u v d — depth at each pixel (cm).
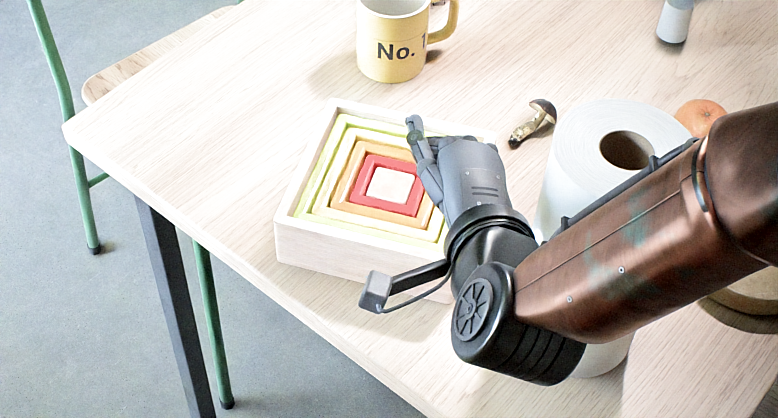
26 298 188.0
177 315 135.3
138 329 181.7
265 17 118.1
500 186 72.0
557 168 69.9
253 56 113.8
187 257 191.3
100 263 191.9
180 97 110.4
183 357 144.3
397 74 107.9
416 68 108.4
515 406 83.6
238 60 113.5
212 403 158.2
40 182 206.6
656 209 48.0
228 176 102.4
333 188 93.3
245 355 176.6
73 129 108.5
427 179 74.1
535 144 102.1
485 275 62.0
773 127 41.0
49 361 178.7
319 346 176.6
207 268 144.1
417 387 85.5
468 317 61.7
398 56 105.8
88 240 189.9
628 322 52.5
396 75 108.0
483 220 67.5
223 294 185.2
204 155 104.5
